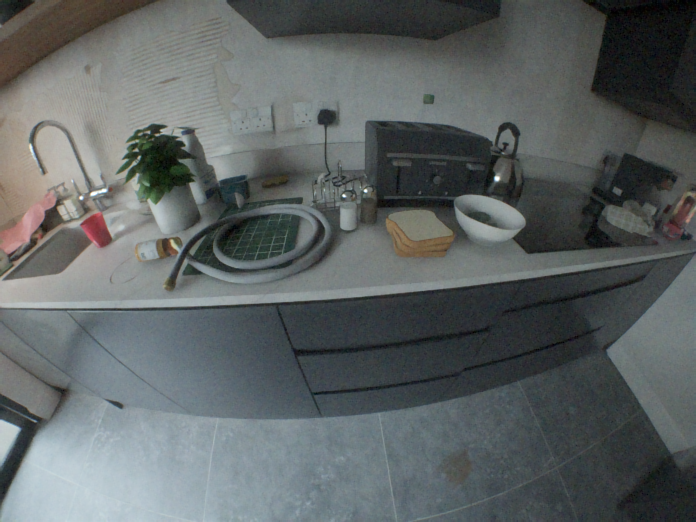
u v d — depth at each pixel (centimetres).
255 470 77.3
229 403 71.8
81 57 37.9
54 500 40.3
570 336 71.2
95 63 41.2
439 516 62.4
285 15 36.1
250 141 72.7
